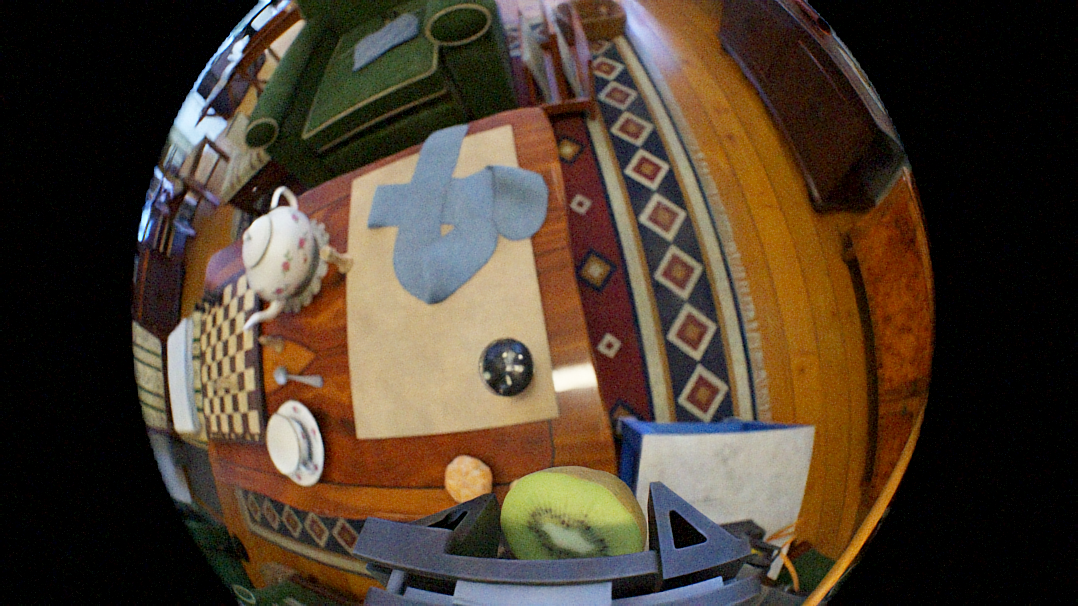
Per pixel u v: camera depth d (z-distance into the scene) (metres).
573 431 0.434
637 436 0.508
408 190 0.536
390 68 0.745
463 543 0.094
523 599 0.069
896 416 0.479
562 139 1.113
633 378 0.932
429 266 0.483
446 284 0.487
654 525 0.110
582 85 1.069
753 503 0.403
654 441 0.453
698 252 0.969
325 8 0.743
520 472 0.432
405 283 0.503
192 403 0.644
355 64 0.764
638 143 1.068
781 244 0.934
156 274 1.076
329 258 0.487
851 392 0.783
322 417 0.492
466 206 0.509
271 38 0.877
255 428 0.496
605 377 0.945
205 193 1.350
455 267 0.493
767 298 0.913
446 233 0.509
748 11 0.717
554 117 1.138
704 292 0.944
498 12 1.099
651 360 0.933
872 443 0.703
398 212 0.532
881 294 0.609
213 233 1.465
